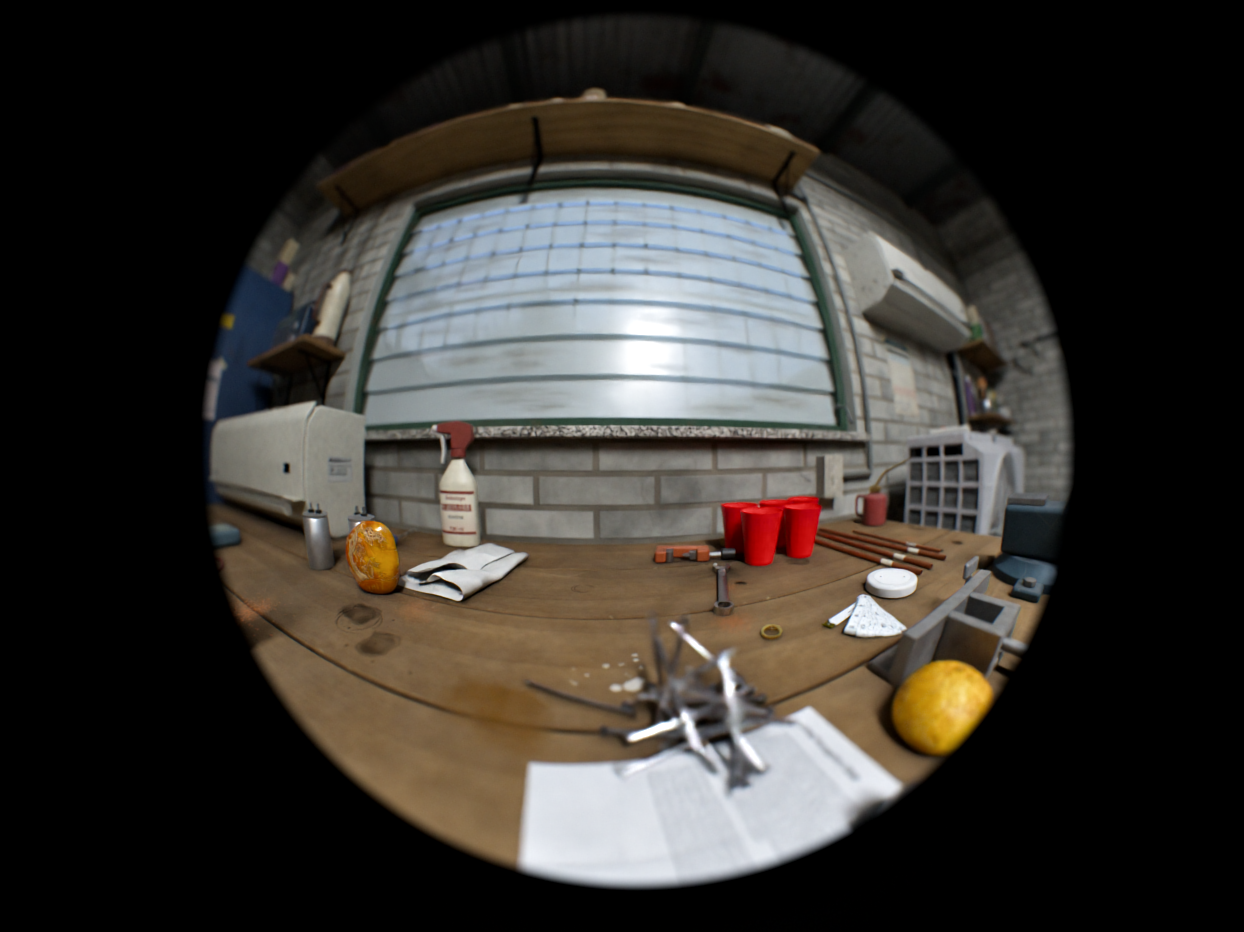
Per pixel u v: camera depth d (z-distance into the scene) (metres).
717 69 0.538
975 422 0.893
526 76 0.543
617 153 0.714
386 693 0.101
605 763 0.096
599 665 0.202
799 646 0.199
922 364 0.825
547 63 0.486
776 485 0.703
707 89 0.688
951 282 0.979
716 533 0.680
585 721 0.132
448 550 0.478
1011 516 0.147
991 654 0.056
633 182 0.770
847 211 0.845
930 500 0.521
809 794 0.052
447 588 0.299
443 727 0.095
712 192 0.802
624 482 0.664
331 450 0.380
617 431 0.633
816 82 0.444
